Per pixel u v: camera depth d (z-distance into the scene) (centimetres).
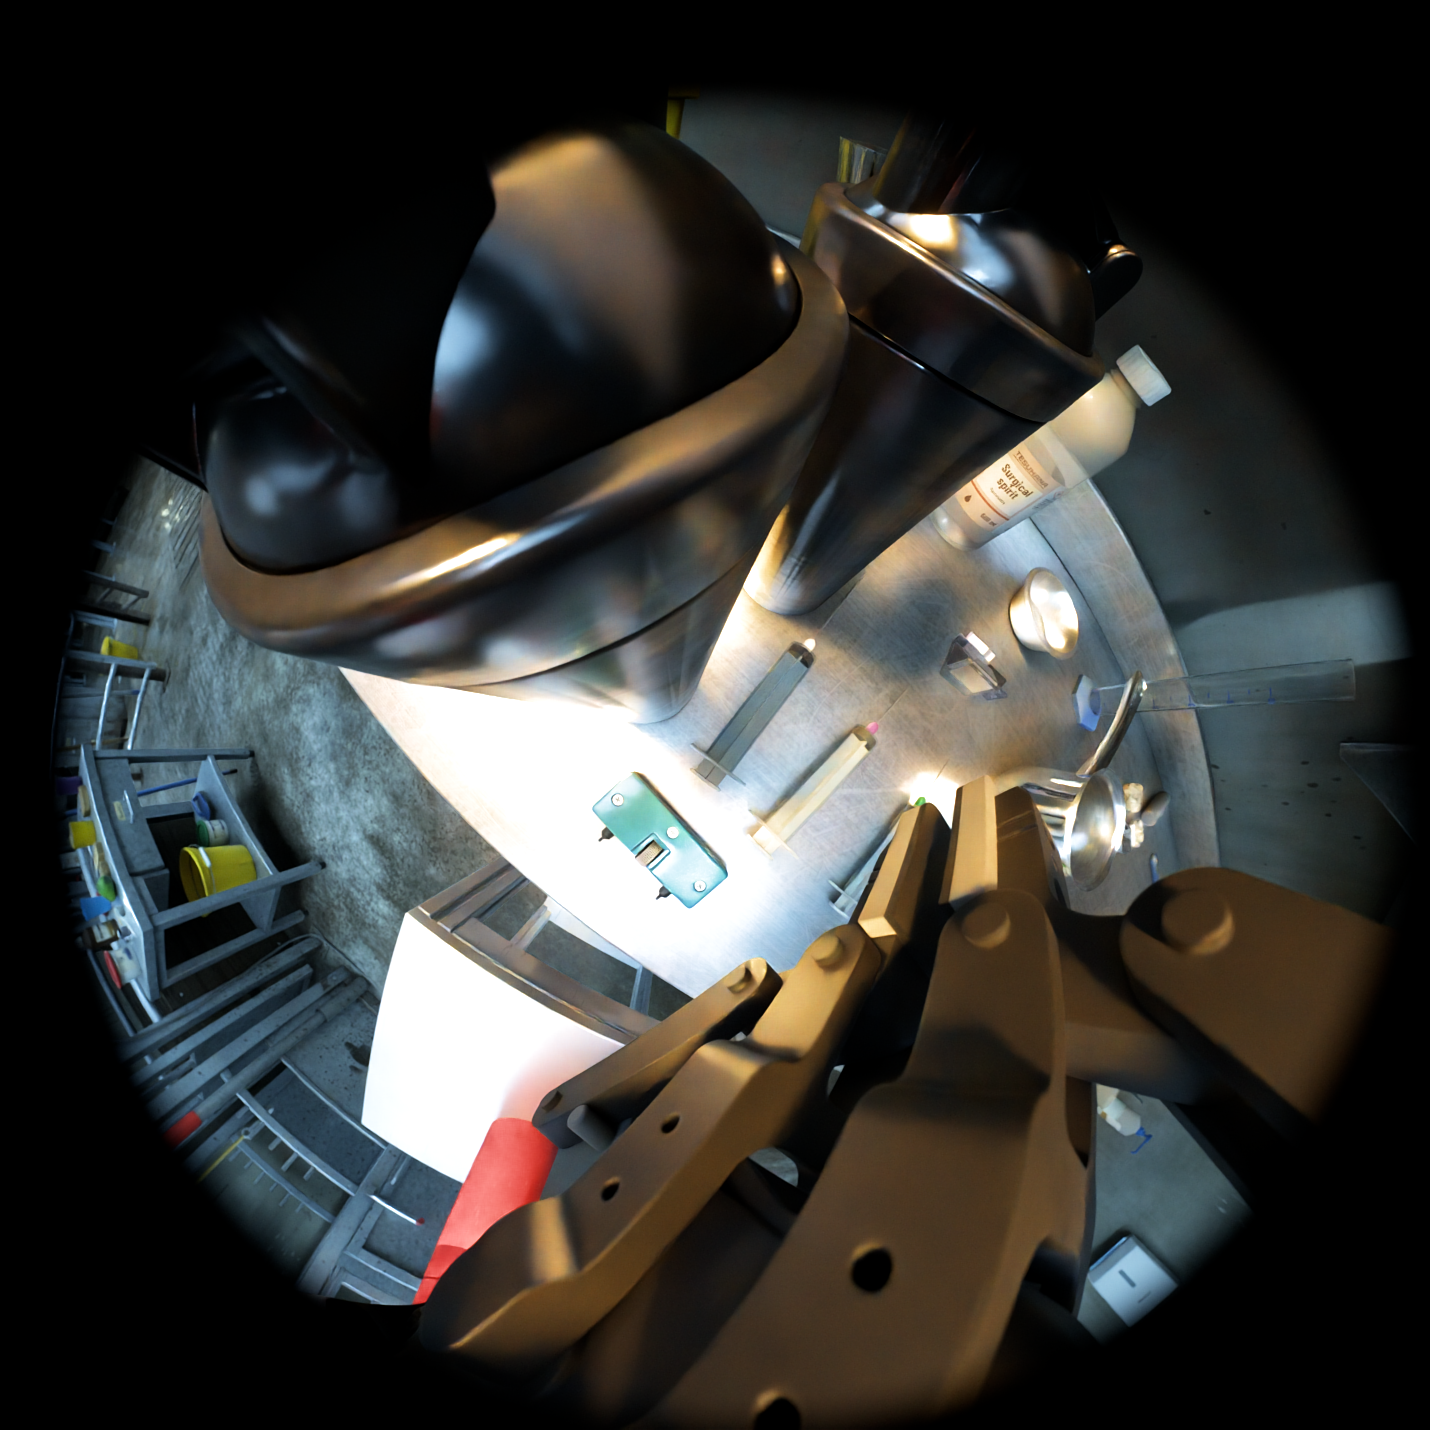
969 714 24.4
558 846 20.1
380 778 91.9
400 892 94.3
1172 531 14.8
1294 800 13.1
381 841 92.5
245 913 59.1
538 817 19.8
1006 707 25.2
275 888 62.2
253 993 69.4
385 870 93.0
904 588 23.1
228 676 69.5
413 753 18.1
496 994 21.6
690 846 19.9
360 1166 52.1
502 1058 21.7
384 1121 18.8
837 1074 126.6
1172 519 14.1
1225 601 13.7
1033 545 25.6
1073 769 27.2
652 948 21.3
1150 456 12.0
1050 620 24.7
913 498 8.8
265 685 76.7
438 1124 20.2
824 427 7.3
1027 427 5.0
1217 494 9.1
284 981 59.2
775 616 21.6
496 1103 21.5
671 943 21.5
